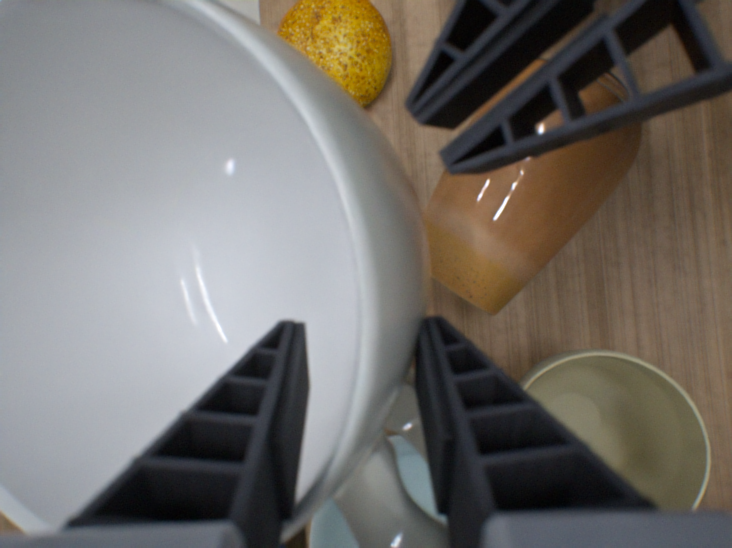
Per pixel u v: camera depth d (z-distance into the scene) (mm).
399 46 307
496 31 77
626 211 280
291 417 76
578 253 283
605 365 250
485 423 70
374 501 86
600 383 266
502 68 86
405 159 302
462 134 85
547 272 285
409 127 303
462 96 87
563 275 284
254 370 86
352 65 277
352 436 73
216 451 72
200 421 69
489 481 62
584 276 282
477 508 57
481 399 80
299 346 90
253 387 77
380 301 71
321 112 70
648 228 278
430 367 84
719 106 275
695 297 272
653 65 282
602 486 60
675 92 66
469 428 66
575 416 272
